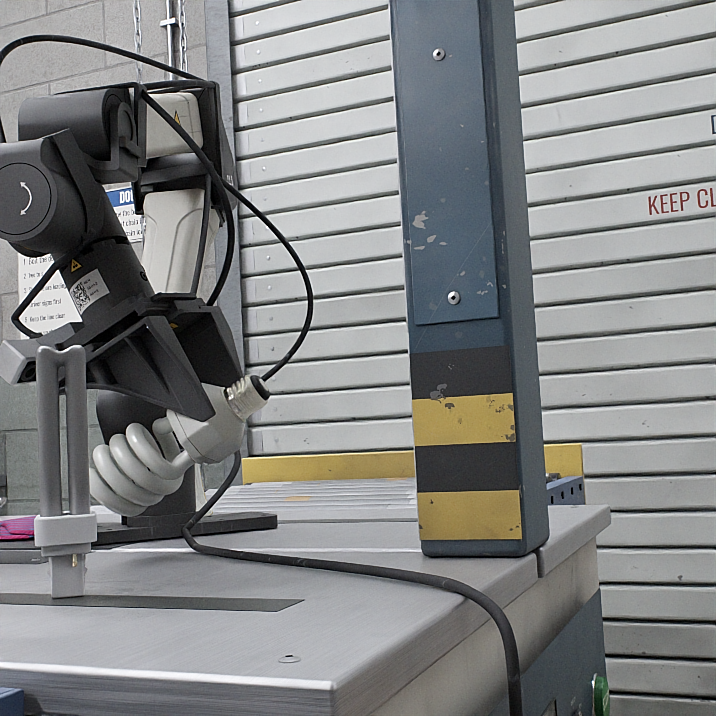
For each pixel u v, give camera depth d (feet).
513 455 1.904
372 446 7.294
